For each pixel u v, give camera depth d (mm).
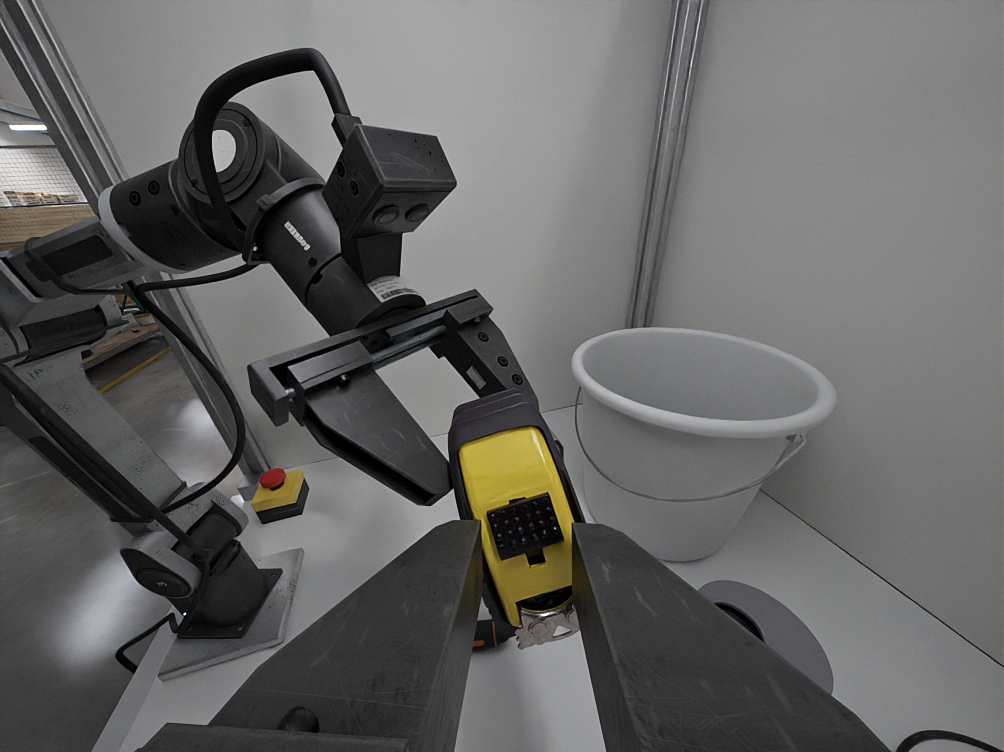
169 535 354
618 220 676
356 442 139
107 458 317
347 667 58
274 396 133
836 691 346
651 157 633
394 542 538
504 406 147
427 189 137
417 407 742
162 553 343
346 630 67
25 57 368
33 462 2086
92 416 313
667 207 651
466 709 352
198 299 539
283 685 56
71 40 391
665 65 568
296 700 53
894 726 321
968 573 367
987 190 311
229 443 620
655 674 56
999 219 308
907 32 339
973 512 355
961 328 340
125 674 1044
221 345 578
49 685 1032
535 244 651
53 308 244
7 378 225
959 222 329
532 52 515
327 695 54
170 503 361
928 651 370
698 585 449
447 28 476
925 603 405
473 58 499
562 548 121
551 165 595
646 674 56
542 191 611
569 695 357
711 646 61
